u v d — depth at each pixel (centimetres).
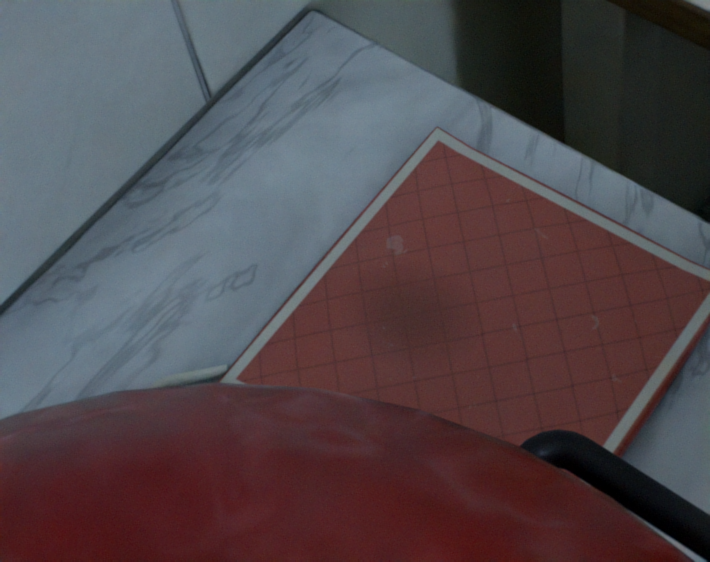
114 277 69.5
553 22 105.1
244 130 73.7
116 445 39.5
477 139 71.9
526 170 70.6
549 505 38.9
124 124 69.7
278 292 68.1
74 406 43.0
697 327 63.9
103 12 64.6
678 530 46.8
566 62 97.6
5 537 37.6
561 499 39.4
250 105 74.6
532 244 67.1
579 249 66.7
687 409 62.8
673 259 66.0
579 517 38.8
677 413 62.7
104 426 40.9
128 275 69.4
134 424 40.8
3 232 66.3
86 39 64.6
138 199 71.9
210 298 68.3
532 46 104.2
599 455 48.2
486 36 97.5
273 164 72.3
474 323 65.1
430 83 74.2
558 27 106.2
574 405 62.4
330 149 72.5
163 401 42.3
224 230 70.4
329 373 64.4
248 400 42.1
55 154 66.6
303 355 65.0
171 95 71.6
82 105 66.5
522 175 69.4
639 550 38.5
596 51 94.4
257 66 76.0
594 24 92.4
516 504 38.4
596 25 92.4
